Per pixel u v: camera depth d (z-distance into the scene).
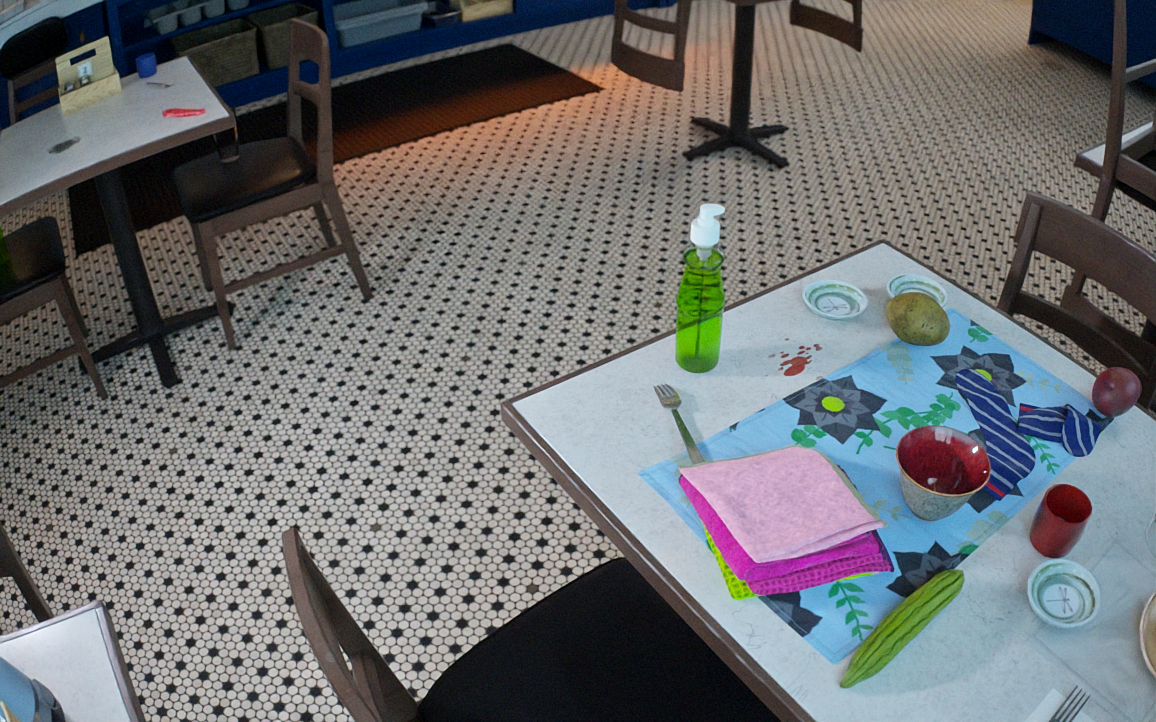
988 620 0.806
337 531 1.893
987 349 1.168
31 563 1.749
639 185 3.193
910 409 1.072
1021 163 3.406
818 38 4.684
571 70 4.214
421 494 1.987
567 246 2.853
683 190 3.158
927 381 1.115
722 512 0.879
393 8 4.591
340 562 1.822
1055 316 1.477
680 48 2.820
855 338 1.195
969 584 0.846
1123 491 0.931
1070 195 3.183
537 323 2.515
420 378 2.325
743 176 3.248
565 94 3.932
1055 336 2.422
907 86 4.093
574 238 2.893
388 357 2.400
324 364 2.379
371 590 1.763
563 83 4.050
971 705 0.726
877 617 0.822
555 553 1.846
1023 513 0.920
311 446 2.115
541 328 2.495
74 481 1.990
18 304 1.959
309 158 2.408
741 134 3.407
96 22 3.522
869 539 0.869
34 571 1.730
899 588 0.850
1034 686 0.731
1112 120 1.505
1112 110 1.492
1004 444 1.008
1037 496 0.939
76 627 0.794
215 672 1.571
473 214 3.040
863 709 0.738
